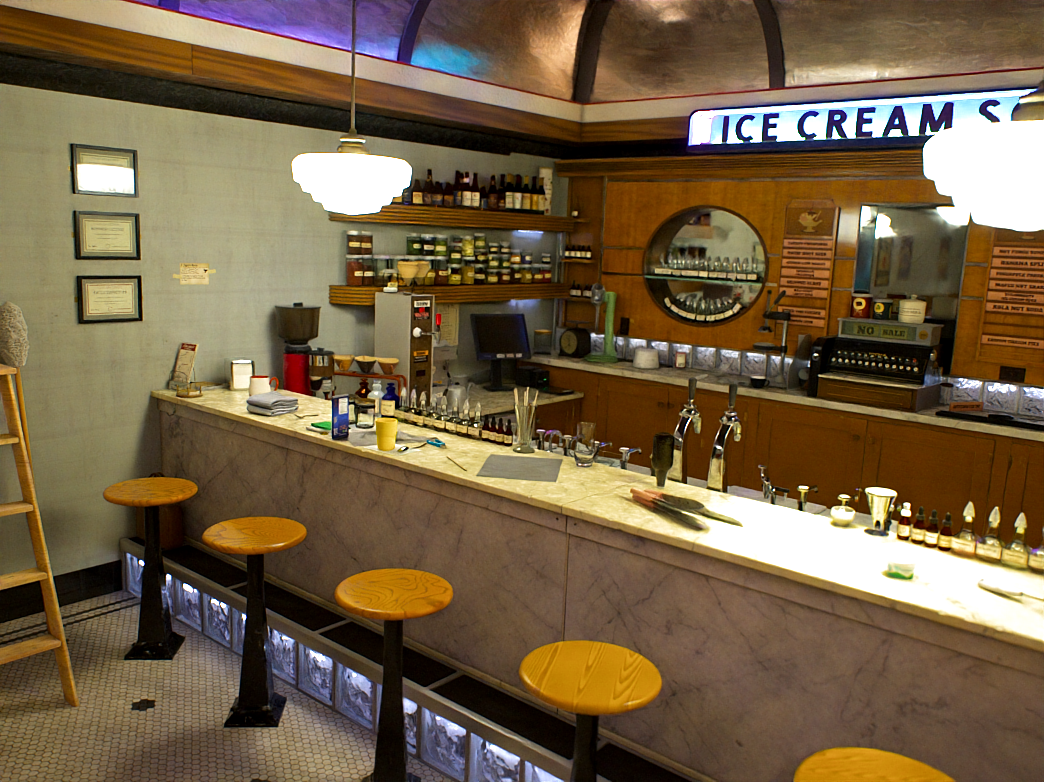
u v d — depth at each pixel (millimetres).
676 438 3081
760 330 5143
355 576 2801
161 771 2932
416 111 4774
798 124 4798
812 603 2277
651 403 5492
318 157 3436
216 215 4449
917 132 4519
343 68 4396
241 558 4021
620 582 2675
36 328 3888
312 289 4943
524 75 5464
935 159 2083
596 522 2660
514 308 6245
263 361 4771
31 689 3408
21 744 3054
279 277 4772
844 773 1860
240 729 3191
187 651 3753
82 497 4143
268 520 3300
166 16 3706
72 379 4034
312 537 3657
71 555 4143
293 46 4171
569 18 5341
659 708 2630
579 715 2256
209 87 4168
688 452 5360
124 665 3616
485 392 5623
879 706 2205
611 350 5893
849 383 4675
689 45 5260
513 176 5906
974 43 4380
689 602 2526
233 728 3195
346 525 3504
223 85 4114
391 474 3281
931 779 1852
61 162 3871
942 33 4441
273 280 4747
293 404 3937
